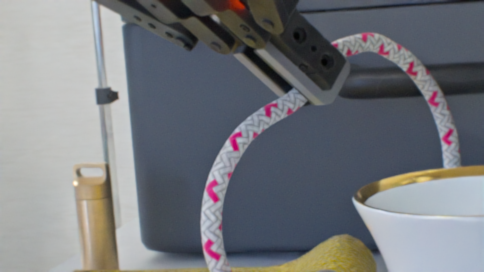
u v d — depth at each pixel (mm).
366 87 612
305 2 655
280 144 671
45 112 3315
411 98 650
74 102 3289
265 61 476
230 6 451
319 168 668
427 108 649
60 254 3371
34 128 3331
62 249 3367
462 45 639
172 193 691
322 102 483
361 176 663
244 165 678
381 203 445
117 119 3265
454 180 465
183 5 468
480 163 647
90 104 3278
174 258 707
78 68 3271
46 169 3341
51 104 3307
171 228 694
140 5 492
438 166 652
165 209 693
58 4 3256
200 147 682
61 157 3324
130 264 700
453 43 640
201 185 686
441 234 389
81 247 663
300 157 669
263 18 444
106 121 2774
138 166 696
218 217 457
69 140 3310
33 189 3361
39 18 3277
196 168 685
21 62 3310
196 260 698
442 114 543
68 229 3353
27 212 3376
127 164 3278
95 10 2742
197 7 451
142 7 492
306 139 667
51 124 3316
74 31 3257
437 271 398
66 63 3277
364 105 656
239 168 679
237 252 709
